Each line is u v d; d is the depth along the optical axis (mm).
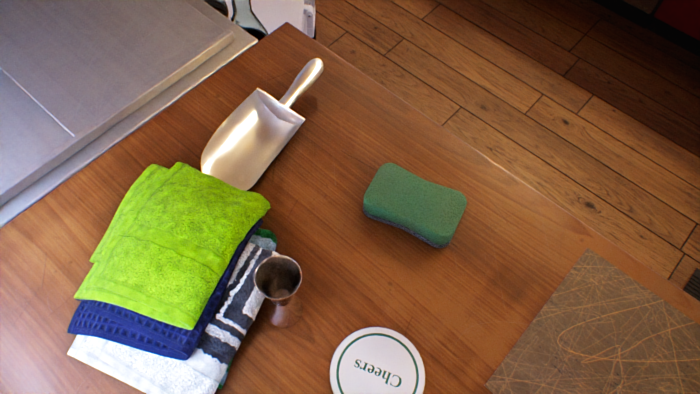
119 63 729
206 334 531
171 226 560
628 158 1673
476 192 655
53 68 722
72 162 663
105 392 533
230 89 725
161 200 586
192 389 516
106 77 716
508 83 1812
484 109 1755
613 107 1772
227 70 742
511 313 582
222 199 593
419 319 576
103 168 660
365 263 606
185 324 516
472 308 584
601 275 604
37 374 540
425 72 1828
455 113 1745
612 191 1614
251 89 726
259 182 655
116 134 685
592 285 598
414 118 708
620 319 580
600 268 608
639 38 1930
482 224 634
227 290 552
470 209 643
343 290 590
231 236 558
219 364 524
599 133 1718
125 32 757
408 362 551
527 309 584
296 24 1215
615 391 543
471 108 1756
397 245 618
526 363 555
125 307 531
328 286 592
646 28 1955
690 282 1472
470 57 1866
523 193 656
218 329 534
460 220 636
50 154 648
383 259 609
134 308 529
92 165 662
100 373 542
